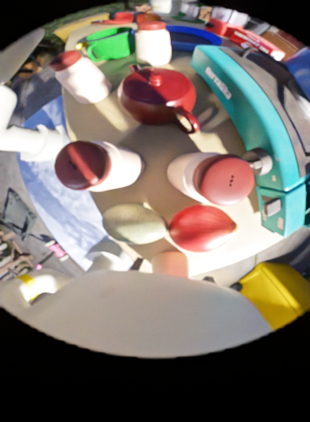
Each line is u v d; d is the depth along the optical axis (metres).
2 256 0.788
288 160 0.104
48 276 0.155
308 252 1.001
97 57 0.148
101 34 0.089
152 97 0.120
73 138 0.180
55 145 0.347
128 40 0.108
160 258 0.182
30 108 0.852
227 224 0.120
